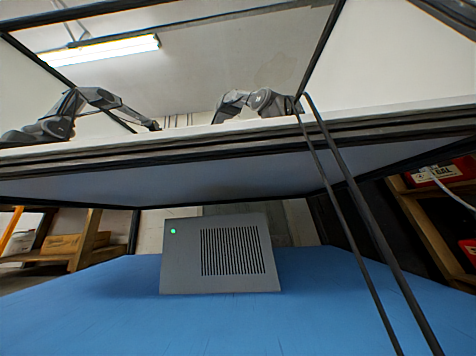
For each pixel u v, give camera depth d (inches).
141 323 12.90
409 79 16.25
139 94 75.84
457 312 11.70
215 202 44.93
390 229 32.36
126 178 16.47
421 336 9.80
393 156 15.14
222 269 18.09
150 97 78.13
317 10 48.54
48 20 22.46
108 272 27.20
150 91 74.53
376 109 8.14
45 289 21.50
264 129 8.73
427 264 29.19
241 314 13.19
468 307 12.16
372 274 19.24
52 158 9.75
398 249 30.72
